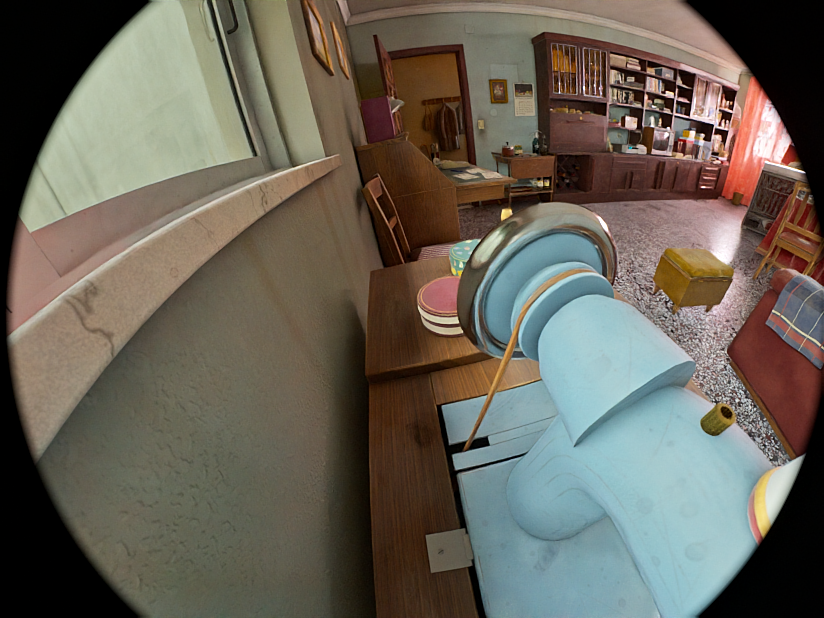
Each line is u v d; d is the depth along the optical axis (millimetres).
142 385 87
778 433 508
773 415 534
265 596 104
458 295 166
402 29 1894
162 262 89
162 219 181
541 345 134
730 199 2974
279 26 334
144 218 189
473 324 172
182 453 100
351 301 582
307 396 275
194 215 113
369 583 252
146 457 78
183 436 104
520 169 2634
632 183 2803
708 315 1149
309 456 239
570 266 135
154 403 92
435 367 347
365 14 1706
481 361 351
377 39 1474
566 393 104
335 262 508
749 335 712
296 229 332
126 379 79
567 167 2850
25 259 62
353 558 243
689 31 1360
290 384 244
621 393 78
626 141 2797
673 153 2567
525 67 2221
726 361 881
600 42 1761
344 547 235
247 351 187
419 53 2088
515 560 157
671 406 69
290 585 131
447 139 4090
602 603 109
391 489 234
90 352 50
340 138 777
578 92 2187
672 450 57
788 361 494
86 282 52
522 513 171
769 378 582
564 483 111
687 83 1995
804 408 398
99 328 55
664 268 1270
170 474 87
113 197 148
